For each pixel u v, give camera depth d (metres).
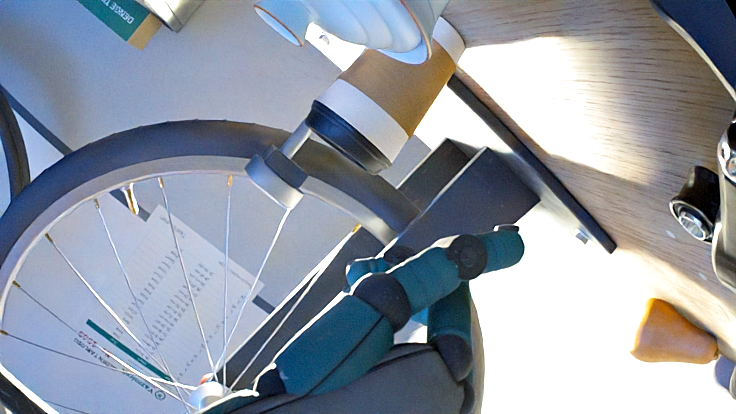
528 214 0.657
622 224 0.446
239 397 0.148
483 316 0.941
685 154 0.255
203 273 1.272
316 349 0.151
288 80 1.224
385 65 0.348
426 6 0.187
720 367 0.489
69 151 1.151
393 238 0.568
